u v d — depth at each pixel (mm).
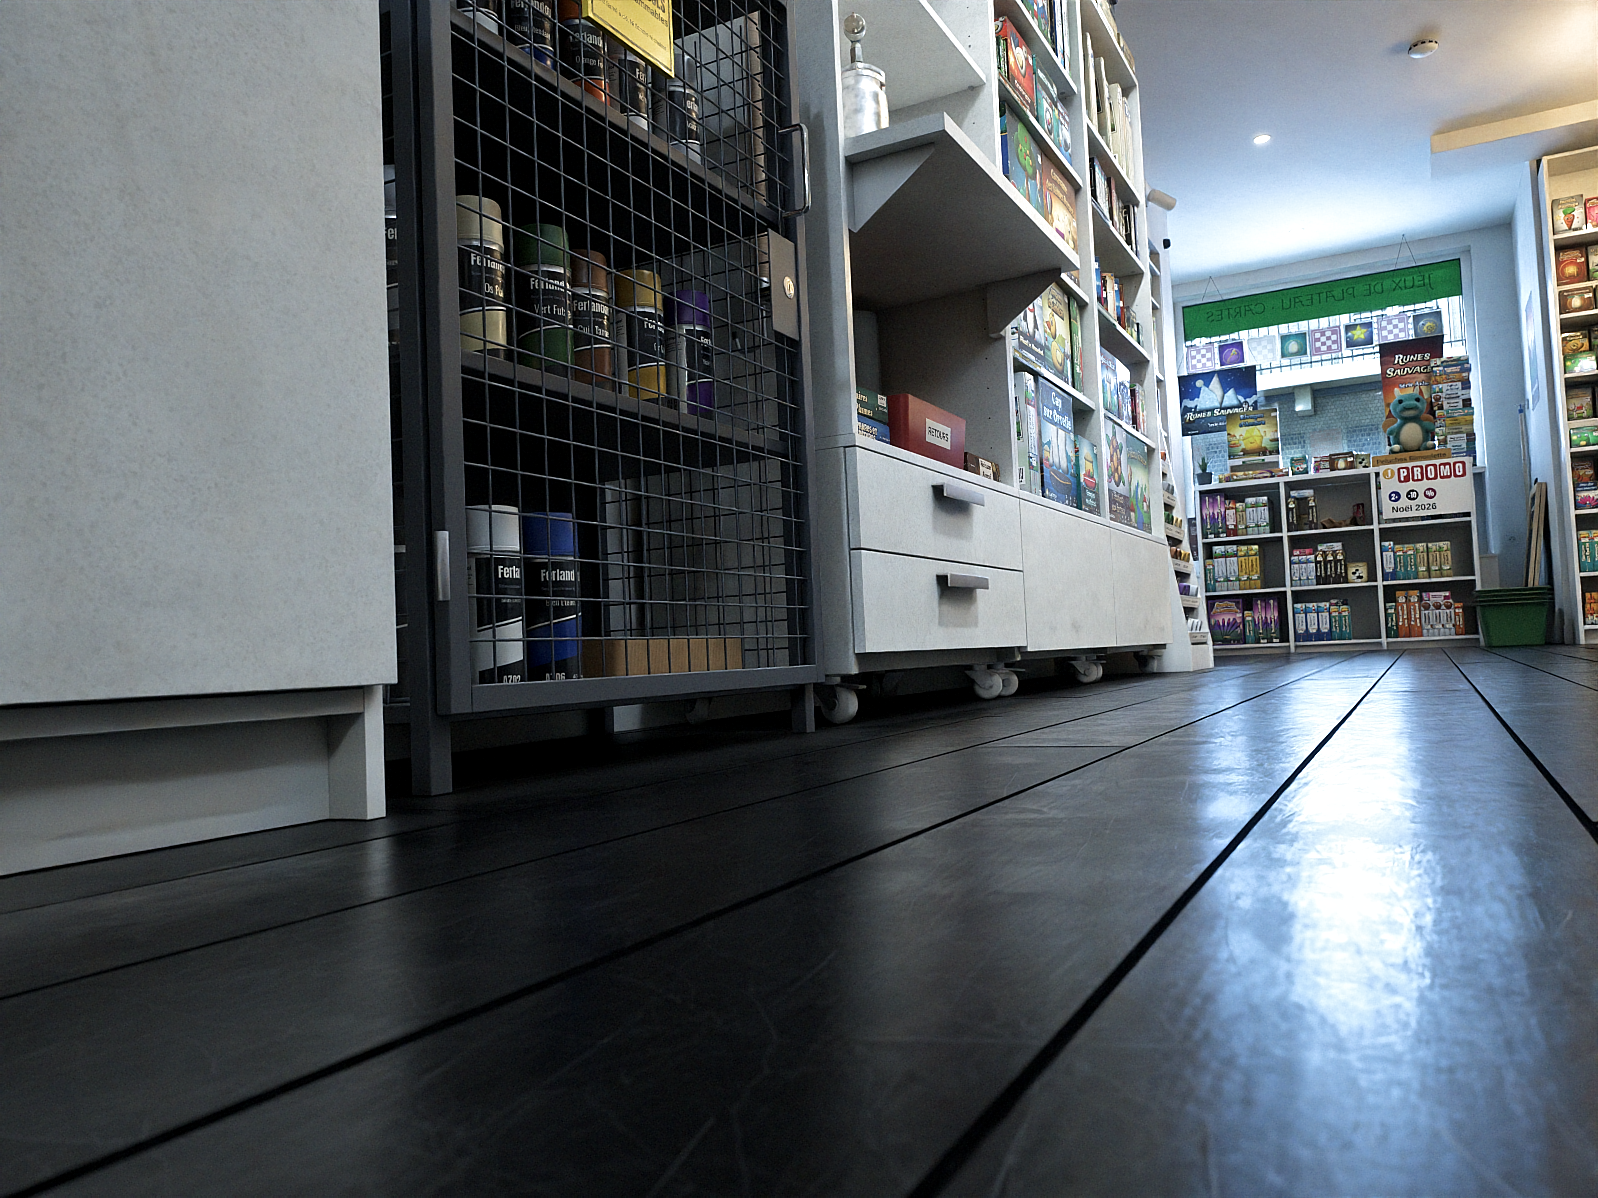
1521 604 5746
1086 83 3399
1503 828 617
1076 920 455
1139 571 3444
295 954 455
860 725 1743
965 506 2150
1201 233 7005
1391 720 1393
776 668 1508
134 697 694
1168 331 6474
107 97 702
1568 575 5789
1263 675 3161
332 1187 247
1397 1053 297
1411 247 7308
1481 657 3994
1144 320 3885
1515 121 5596
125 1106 299
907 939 437
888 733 1552
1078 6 3225
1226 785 848
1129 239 3796
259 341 784
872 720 1861
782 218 1655
